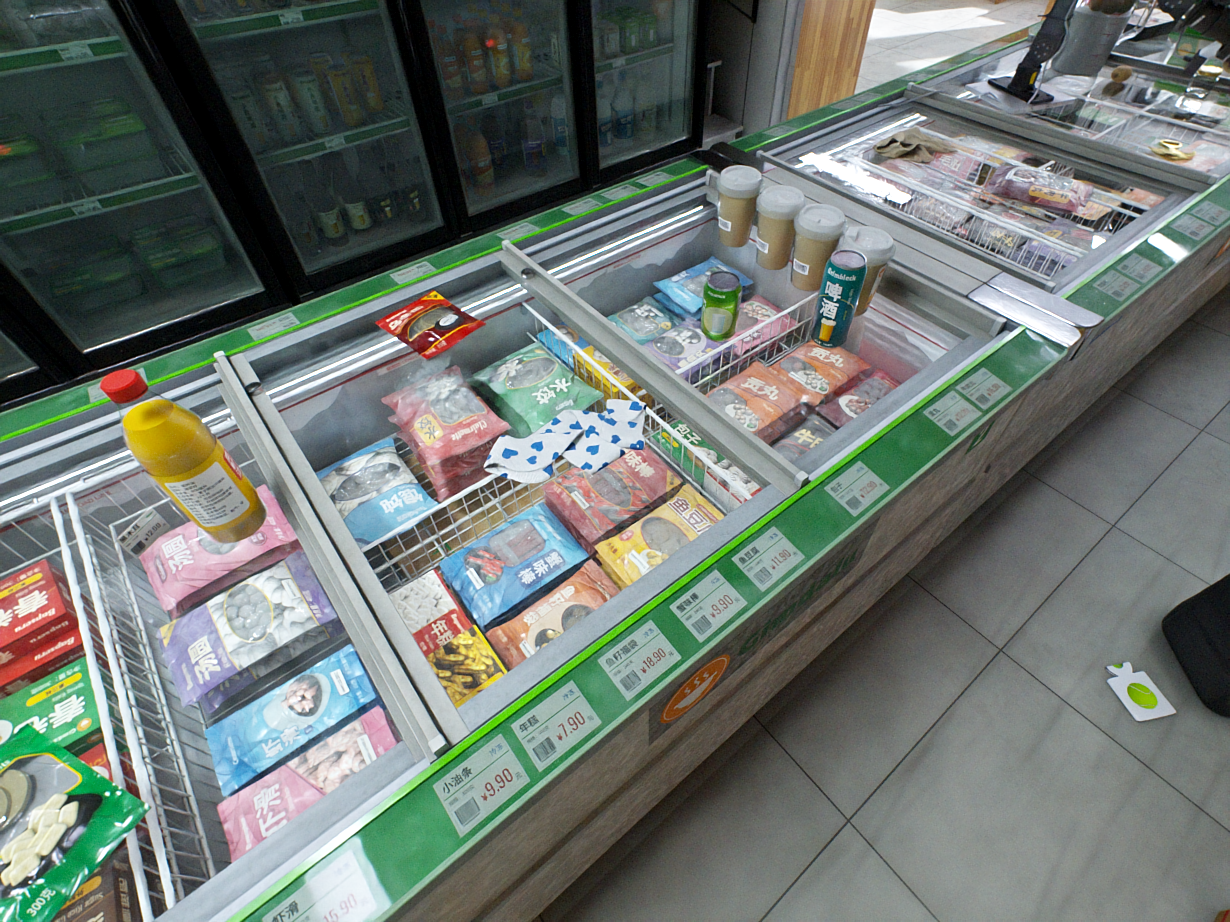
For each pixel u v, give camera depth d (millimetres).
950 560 1774
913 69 4380
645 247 1521
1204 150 1936
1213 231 1356
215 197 1789
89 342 1822
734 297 1076
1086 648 1603
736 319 1122
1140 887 1279
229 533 847
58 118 1783
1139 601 1690
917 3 5423
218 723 863
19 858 612
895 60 4504
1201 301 2278
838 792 1386
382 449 1224
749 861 1301
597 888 1272
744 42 2983
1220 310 2531
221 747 844
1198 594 1533
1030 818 1354
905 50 4642
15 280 1630
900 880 1281
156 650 935
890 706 1508
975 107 1773
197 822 769
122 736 869
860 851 1313
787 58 2902
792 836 1331
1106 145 1585
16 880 602
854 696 1524
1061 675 1558
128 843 678
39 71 1883
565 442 936
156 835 682
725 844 1321
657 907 1251
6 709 842
